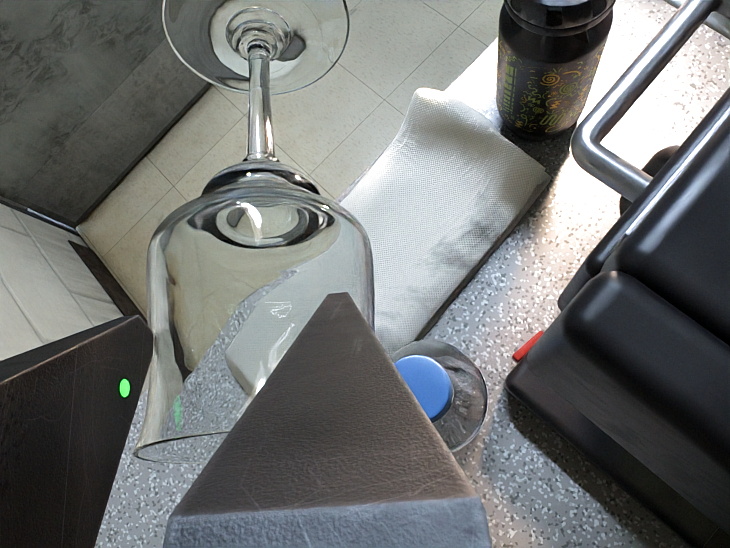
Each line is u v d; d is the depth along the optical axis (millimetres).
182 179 1575
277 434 54
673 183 104
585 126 160
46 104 1278
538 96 376
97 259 1550
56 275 1258
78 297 1261
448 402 223
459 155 446
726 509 122
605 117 159
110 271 1551
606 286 99
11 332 930
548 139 448
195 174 1569
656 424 102
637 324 95
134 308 1477
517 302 423
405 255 444
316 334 92
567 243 426
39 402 95
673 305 97
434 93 430
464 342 424
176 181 1578
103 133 1454
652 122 435
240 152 1553
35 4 1112
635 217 128
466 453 403
